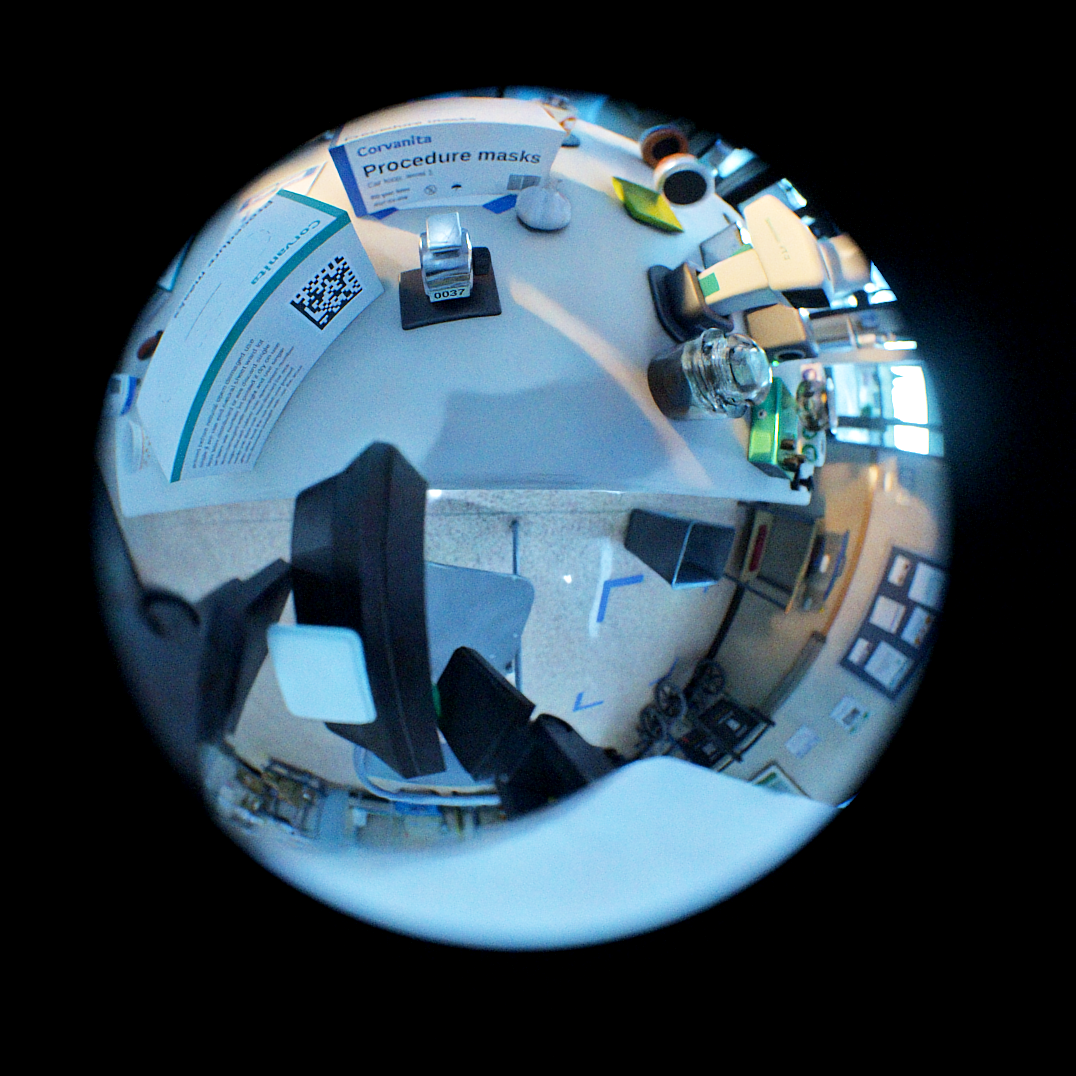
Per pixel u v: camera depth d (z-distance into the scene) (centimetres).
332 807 108.1
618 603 120.3
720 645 160.9
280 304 5.3
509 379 15.5
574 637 119.7
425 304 12.1
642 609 126.7
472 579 49.4
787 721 68.8
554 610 111.5
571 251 12.9
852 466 54.3
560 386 16.4
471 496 89.8
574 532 103.0
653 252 13.7
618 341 16.2
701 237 13.1
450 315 12.8
